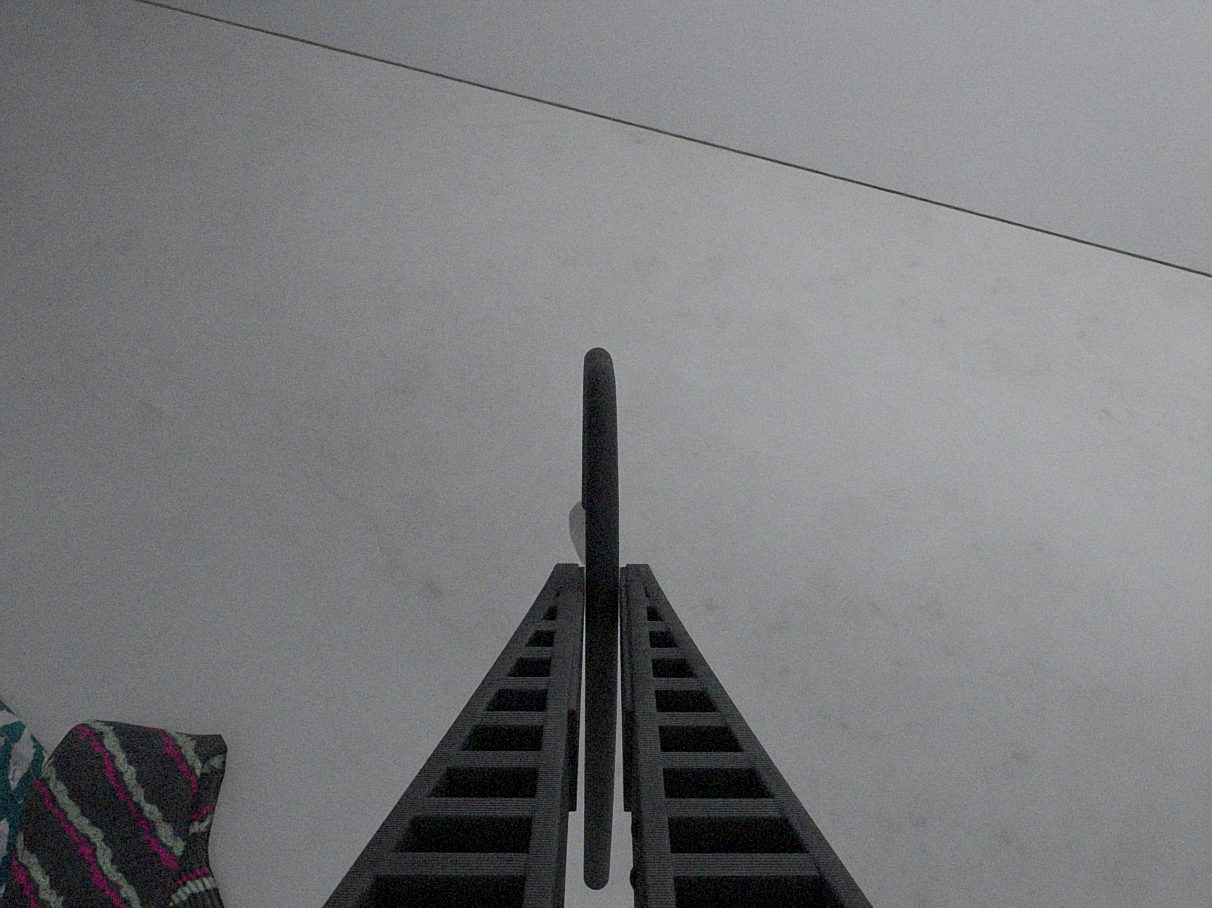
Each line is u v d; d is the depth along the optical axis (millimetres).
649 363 491
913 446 471
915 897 362
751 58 527
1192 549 446
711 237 540
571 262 526
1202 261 534
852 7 487
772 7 500
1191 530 451
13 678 394
